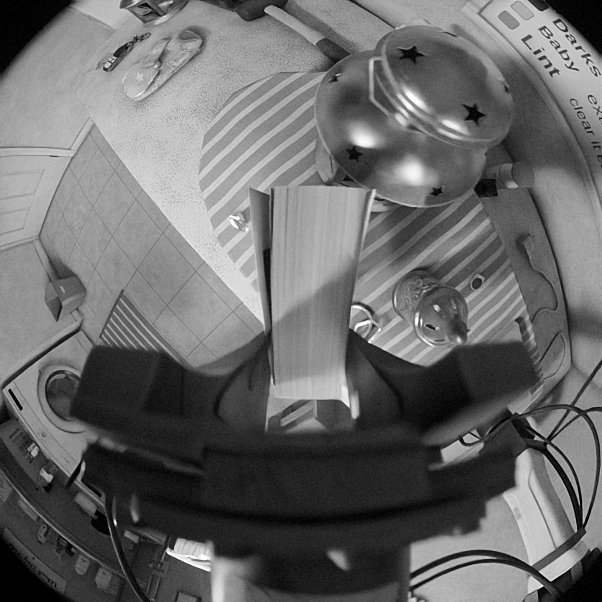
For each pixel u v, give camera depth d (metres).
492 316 0.304
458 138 0.079
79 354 1.358
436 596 0.237
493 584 0.164
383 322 0.311
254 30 0.256
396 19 0.219
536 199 0.337
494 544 0.280
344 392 0.480
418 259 0.285
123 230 1.259
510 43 0.098
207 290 1.369
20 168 0.600
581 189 0.195
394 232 0.276
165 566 0.777
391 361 0.087
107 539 0.893
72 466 0.798
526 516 0.119
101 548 0.760
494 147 0.315
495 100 0.058
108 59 0.235
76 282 1.324
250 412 0.093
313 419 1.008
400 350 0.323
